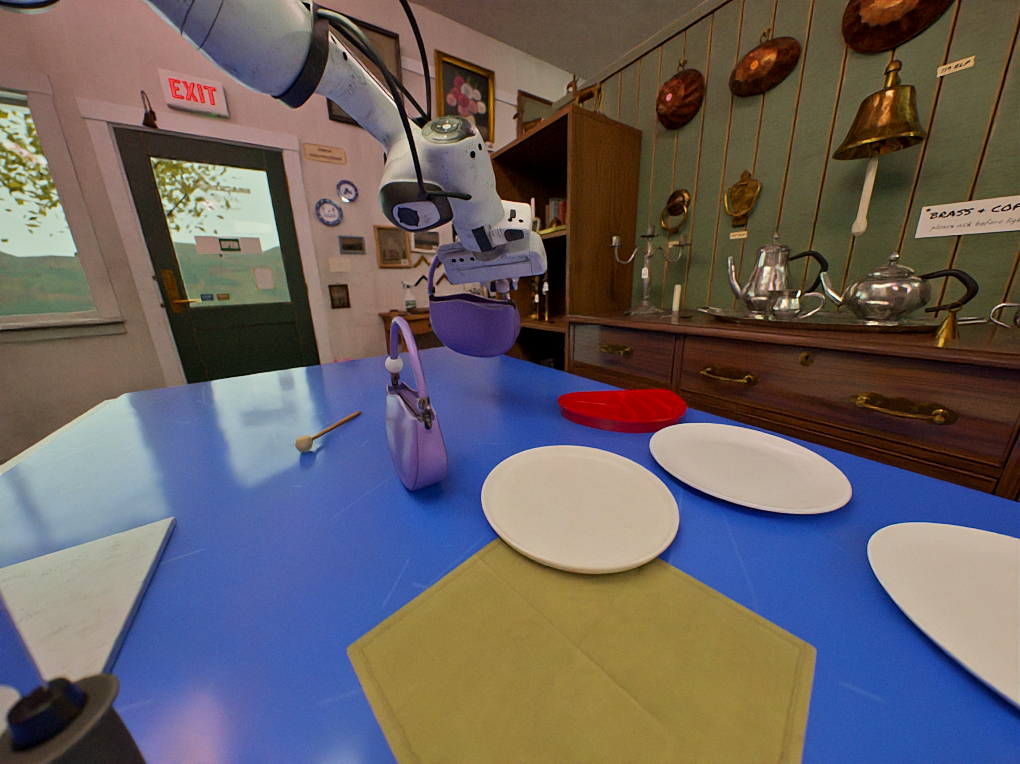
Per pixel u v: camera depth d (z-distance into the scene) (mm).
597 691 254
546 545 386
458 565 375
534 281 1620
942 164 737
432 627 306
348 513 468
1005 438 485
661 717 237
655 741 224
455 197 451
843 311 880
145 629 312
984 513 421
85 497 523
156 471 595
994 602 299
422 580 357
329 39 375
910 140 725
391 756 222
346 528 439
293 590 350
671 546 391
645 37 3107
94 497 523
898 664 262
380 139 503
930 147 746
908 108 676
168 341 2195
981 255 716
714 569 357
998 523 403
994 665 251
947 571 333
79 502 511
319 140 2466
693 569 359
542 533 405
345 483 541
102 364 2052
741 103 1020
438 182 449
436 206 464
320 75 365
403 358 1469
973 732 221
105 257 1974
